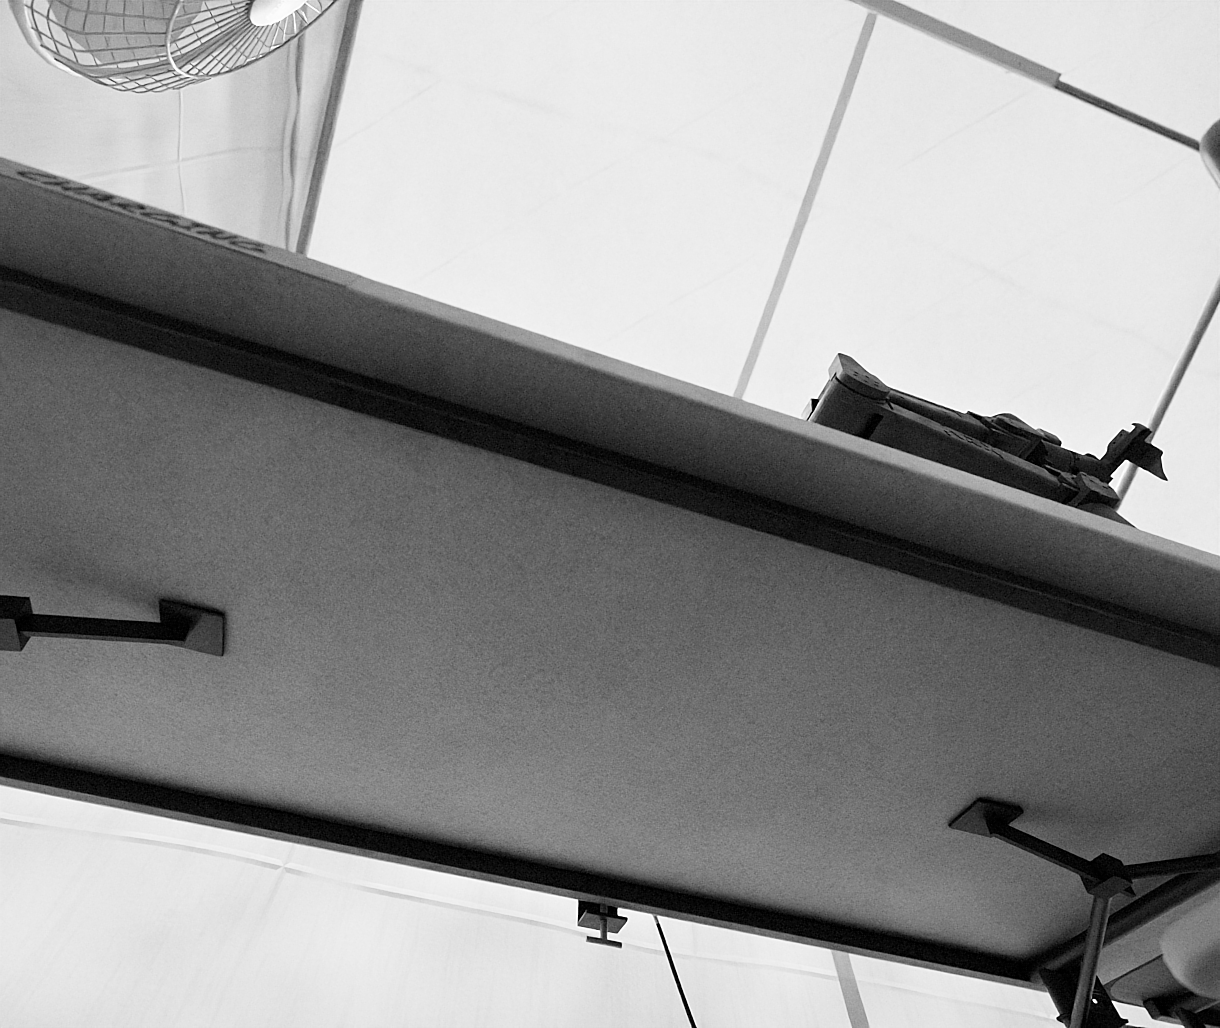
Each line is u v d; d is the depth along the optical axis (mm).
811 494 516
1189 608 566
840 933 891
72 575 593
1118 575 549
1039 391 2279
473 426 464
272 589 593
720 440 492
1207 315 2211
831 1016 935
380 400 456
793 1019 915
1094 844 771
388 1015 774
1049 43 2035
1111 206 2162
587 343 2113
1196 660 565
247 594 598
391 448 506
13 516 557
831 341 2168
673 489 488
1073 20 2022
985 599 569
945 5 1987
